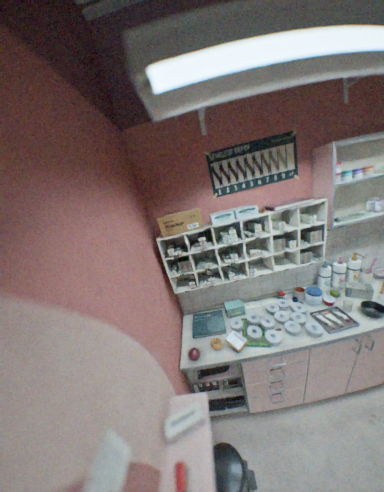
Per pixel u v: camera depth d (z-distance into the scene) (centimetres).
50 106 39.0
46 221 32.6
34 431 20.8
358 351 84.9
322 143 91.8
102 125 68.1
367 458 78.8
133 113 87.3
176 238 113.7
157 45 31.7
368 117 85.6
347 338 83.2
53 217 34.5
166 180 100.5
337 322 89.4
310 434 99.5
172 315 109.2
